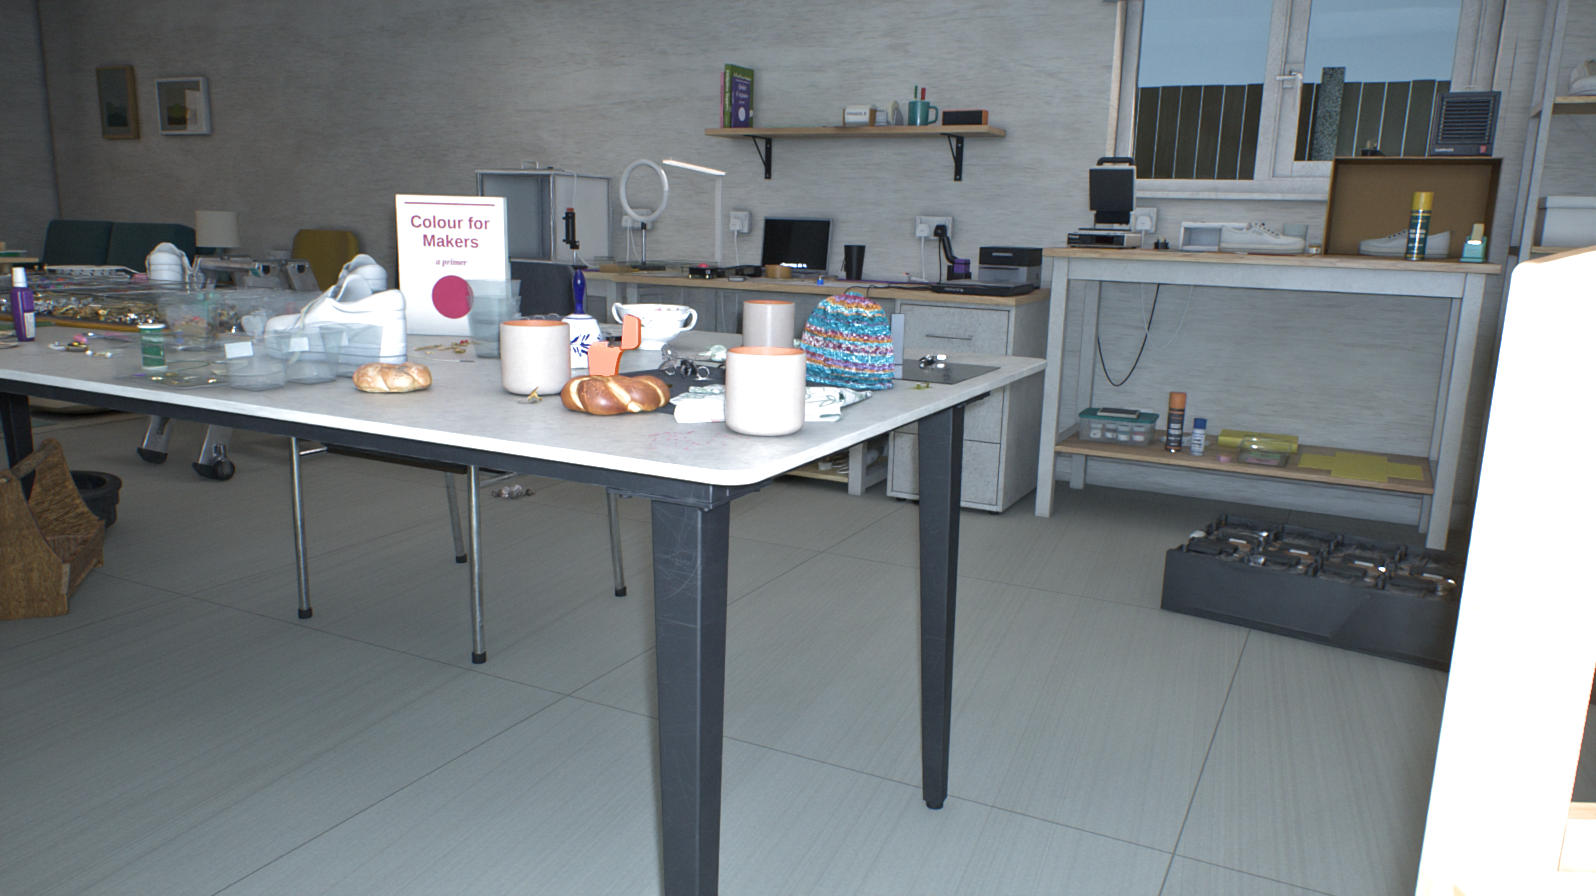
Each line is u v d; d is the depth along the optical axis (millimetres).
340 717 2190
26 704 2208
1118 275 3607
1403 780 2056
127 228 6263
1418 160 3435
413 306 1900
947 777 1912
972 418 3807
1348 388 3898
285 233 6128
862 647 2624
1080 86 4127
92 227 6400
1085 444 3822
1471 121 3400
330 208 5943
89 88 6663
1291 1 3916
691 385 1418
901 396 1384
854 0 4458
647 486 1079
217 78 6160
